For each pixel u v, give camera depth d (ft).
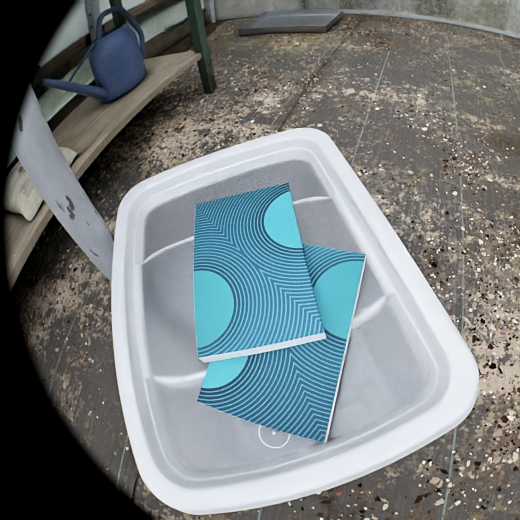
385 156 3.073
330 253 1.184
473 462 1.421
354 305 1.054
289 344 0.936
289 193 1.303
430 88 4.056
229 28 6.279
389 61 4.618
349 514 1.221
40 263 2.049
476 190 2.821
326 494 1.300
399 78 4.213
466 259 2.347
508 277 2.247
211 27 6.507
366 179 2.860
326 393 0.860
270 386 0.861
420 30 5.884
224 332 0.913
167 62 3.379
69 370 1.486
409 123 3.463
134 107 2.598
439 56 4.896
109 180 2.840
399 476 1.386
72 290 1.937
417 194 2.760
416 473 1.396
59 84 1.831
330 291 1.085
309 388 0.867
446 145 3.230
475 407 1.651
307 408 0.826
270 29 5.593
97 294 1.959
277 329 0.935
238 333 0.916
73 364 1.529
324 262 1.158
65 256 2.149
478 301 2.124
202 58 3.549
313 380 0.885
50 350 1.533
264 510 1.189
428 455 1.468
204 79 3.806
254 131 3.314
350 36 5.442
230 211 1.233
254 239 1.150
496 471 1.367
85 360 1.581
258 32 5.656
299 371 0.900
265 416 0.798
